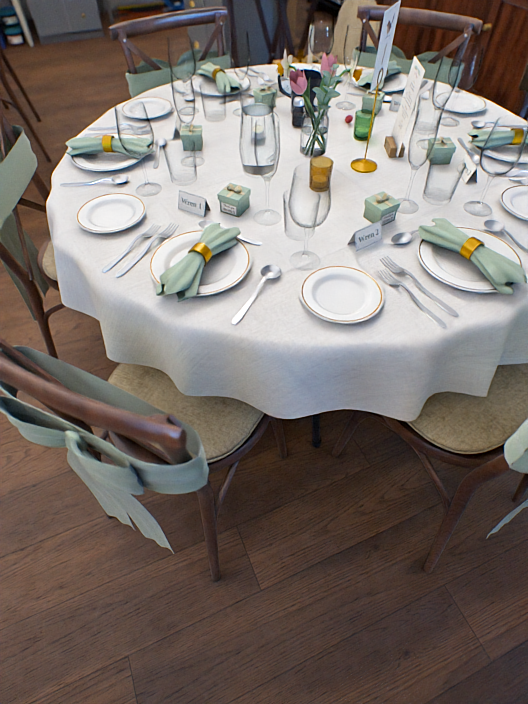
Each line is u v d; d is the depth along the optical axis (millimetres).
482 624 1157
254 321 817
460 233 902
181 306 843
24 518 1339
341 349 782
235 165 1181
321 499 1371
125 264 923
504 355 972
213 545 1070
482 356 859
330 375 828
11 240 1420
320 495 1379
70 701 1062
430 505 1357
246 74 1587
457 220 1016
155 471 681
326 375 826
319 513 1343
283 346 783
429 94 1471
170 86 1521
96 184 1125
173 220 1023
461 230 966
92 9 4061
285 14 2347
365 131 1256
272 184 1119
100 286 890
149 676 1092
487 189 1098
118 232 994
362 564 1251
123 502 954
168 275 843
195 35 3454
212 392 937
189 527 1319
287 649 1125
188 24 1693
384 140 1266
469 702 1056
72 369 784
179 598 1200
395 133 1204
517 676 1087
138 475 706
